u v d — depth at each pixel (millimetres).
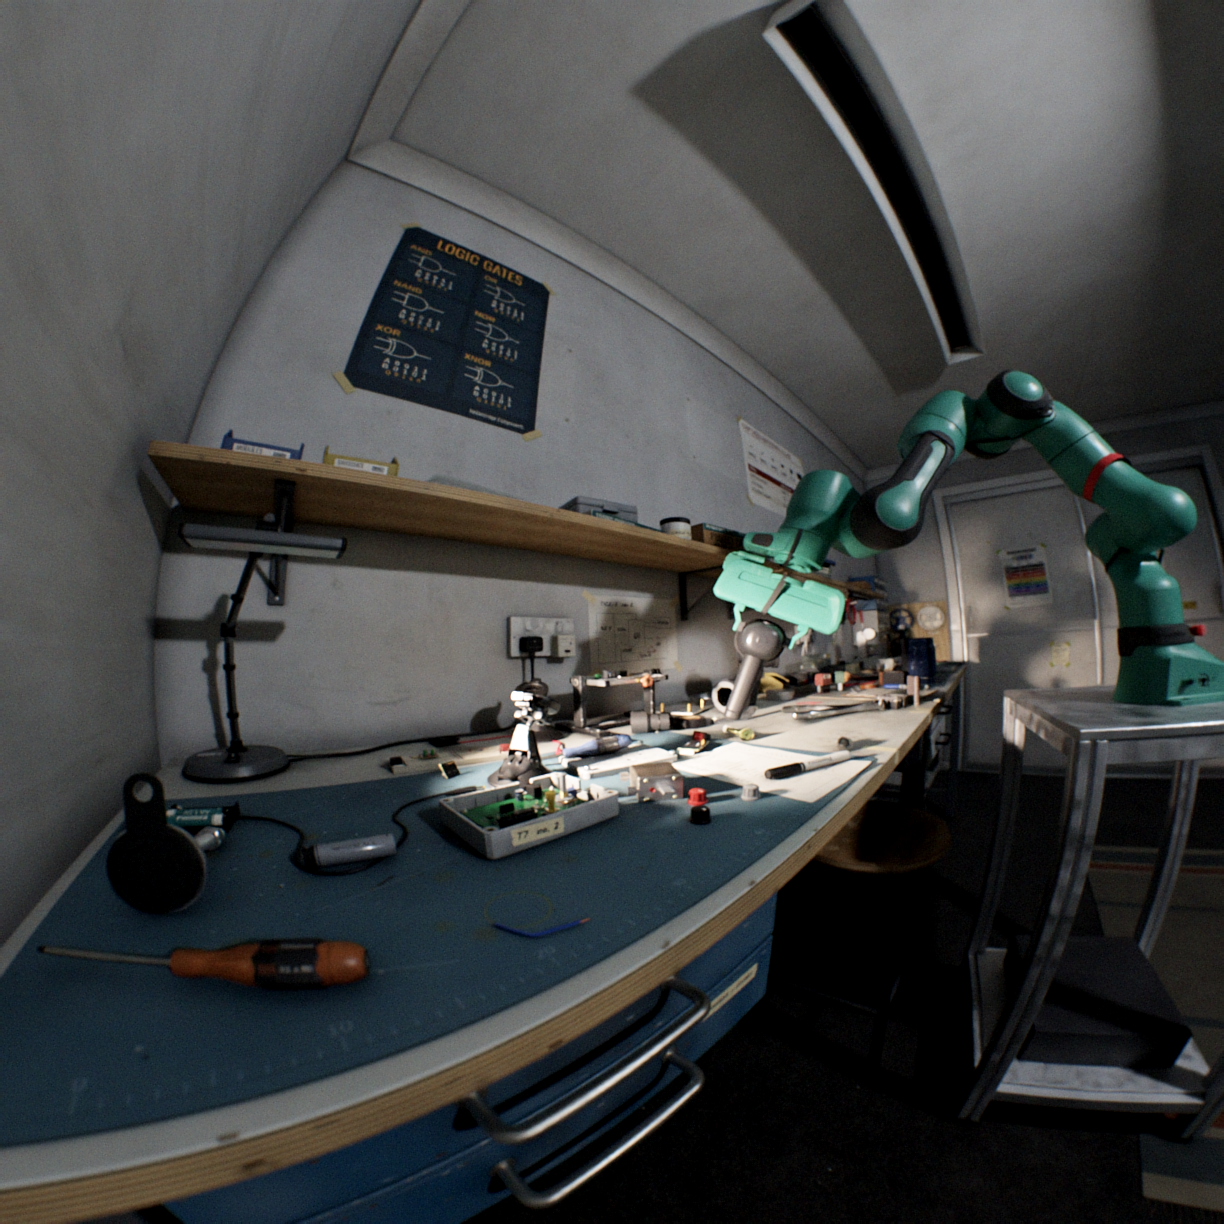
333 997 107
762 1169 282
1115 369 1138
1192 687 351
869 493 509
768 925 287
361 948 128
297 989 104
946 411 544
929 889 1093
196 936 115
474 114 493
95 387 167
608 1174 290
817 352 1501
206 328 340
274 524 346
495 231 810
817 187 712
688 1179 277
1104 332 955
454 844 277
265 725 488
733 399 1543
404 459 674
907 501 488
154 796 141
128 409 229
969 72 281
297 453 414
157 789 144
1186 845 770
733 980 249
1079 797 347
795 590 611
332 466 412
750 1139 348
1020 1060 306
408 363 674
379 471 481
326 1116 54
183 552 424
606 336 1069
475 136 555
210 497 400
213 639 450
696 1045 213
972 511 2284
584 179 726
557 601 886
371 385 626
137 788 287
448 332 732
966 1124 268
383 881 211
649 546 843
